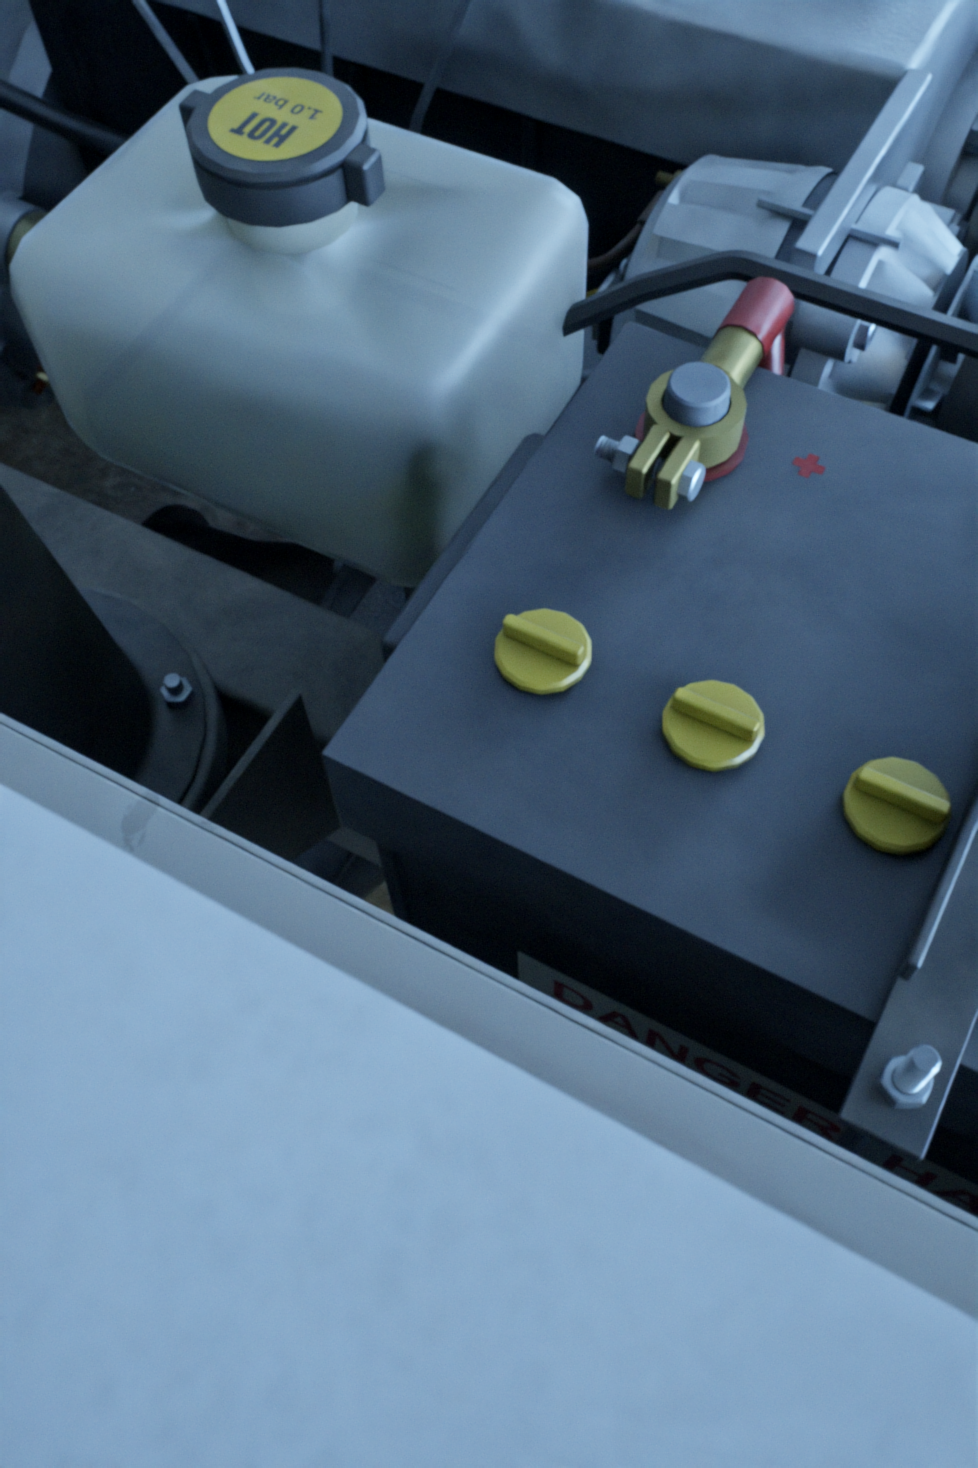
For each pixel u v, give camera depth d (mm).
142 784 563
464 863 327
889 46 550
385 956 253
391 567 473
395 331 420
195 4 703
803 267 487
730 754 308
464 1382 143
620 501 355
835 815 304
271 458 453
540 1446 140
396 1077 159
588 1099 237
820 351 489
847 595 336
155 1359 145
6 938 168
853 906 292
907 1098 260
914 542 344
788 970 285
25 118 796
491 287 435
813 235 484
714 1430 141
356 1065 160
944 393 547
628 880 297
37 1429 142
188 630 664
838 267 509
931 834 296
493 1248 150
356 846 728
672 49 584
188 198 458
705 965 301
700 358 382
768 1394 142
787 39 558
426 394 413
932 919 276
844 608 334
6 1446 141
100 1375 144
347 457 428
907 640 328
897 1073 260
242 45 743
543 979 377
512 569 344
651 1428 141
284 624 664
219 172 412
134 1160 155
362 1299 147
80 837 175
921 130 611
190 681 589
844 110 566
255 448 453
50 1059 161
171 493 1675
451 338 423
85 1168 155
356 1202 152
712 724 311
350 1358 144
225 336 427
